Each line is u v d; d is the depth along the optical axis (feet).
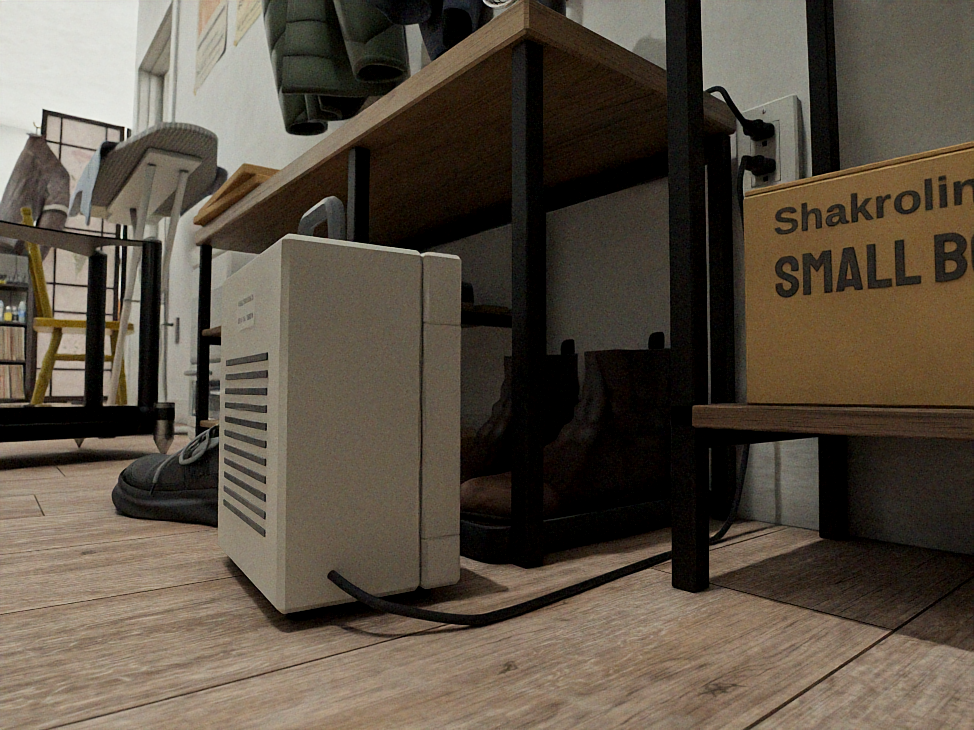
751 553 1.807
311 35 4.216
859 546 1.878
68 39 15.126
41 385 9.149
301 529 1.225
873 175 1.252
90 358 4.711
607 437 2.139
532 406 1.680
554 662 1.079
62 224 11.687
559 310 3.118
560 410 2.624
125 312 7.192
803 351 1.344
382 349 1.330
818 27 2.034
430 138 2.408
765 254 1.410
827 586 1.493
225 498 1.632
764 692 0.964
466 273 3.719
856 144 2.065
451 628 1.235
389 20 3.684
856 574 1.588
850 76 2.083
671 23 1.540
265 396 1.308
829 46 2.022
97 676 1.002
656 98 2.063
